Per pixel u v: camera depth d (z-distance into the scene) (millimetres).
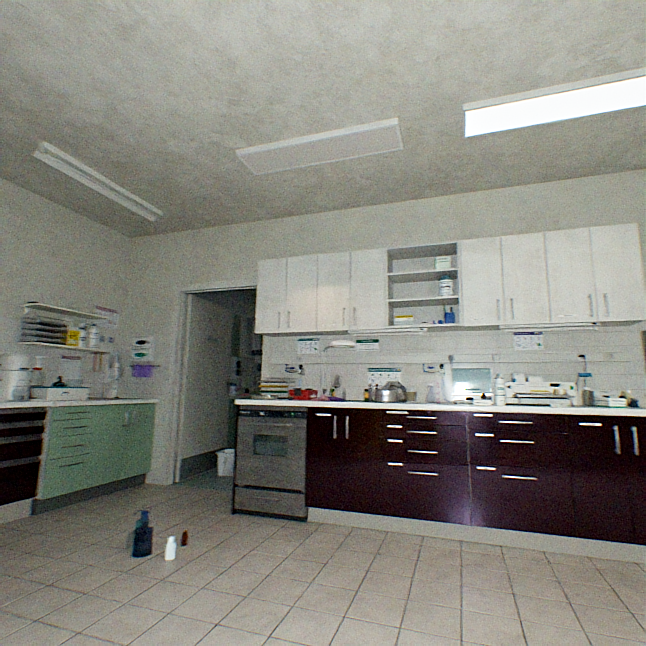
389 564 2320
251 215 4142
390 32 2001
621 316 2782
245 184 3514
